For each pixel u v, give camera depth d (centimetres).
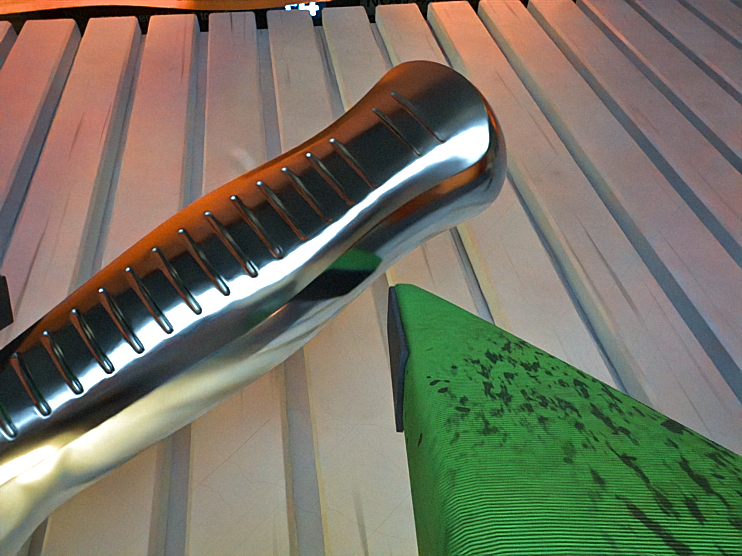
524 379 6.6
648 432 5.4
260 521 14.7
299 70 30.4
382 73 30.4
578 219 22.9
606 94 30.1
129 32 32.7
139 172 24.2
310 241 9.6
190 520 14.6
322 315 10.2
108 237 21.5
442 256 21.3
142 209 22.6
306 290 9.6
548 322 19.3
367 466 15.7
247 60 30.9
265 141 27.2
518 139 26.6
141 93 28.4
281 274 9.4
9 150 24.9
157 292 9.1
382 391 17.3
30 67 29.7
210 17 34.4
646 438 5.3
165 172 24.2
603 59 32.1
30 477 8.6
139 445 9.5
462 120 10.4
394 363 8.5
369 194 10.0
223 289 9.2
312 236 9.6
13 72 29.3
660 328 19.3
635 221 23.1
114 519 14.6
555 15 35.8
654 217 23.1
